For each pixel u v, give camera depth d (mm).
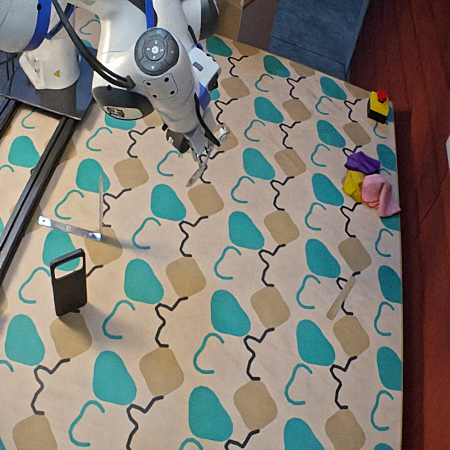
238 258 1343
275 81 1787
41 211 1311
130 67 777
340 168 1603
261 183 1503
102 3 796
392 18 2421
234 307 1261
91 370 1106
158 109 859
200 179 1468
